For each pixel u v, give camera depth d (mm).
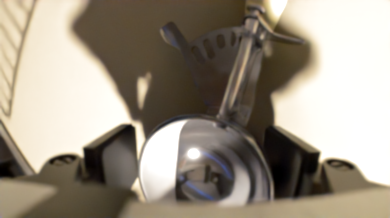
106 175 61
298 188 57
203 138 113
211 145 115
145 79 126
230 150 109
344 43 83
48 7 155
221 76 83
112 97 137
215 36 83
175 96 120
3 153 1713
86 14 137
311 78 93
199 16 108
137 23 123
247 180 101
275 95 101
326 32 86
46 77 164
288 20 92
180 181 115
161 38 118
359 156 87
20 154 208
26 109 187
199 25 109
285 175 66
